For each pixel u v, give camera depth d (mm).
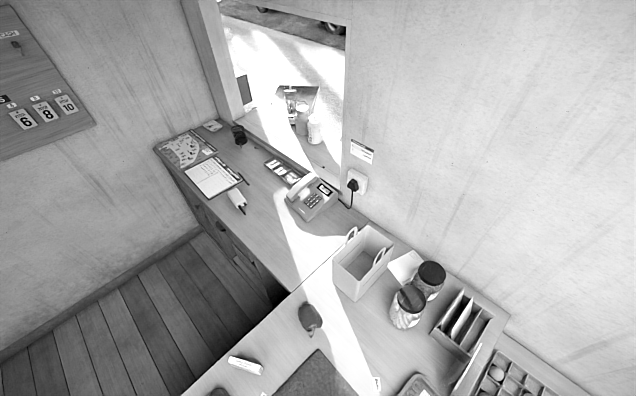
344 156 1147
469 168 764
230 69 1609
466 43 606
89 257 1815
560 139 577
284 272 1098
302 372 845
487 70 605
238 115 1811
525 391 893
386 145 942
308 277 1084
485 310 898
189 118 1809
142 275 2142
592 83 497
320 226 1249
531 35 521
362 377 842
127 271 2073
